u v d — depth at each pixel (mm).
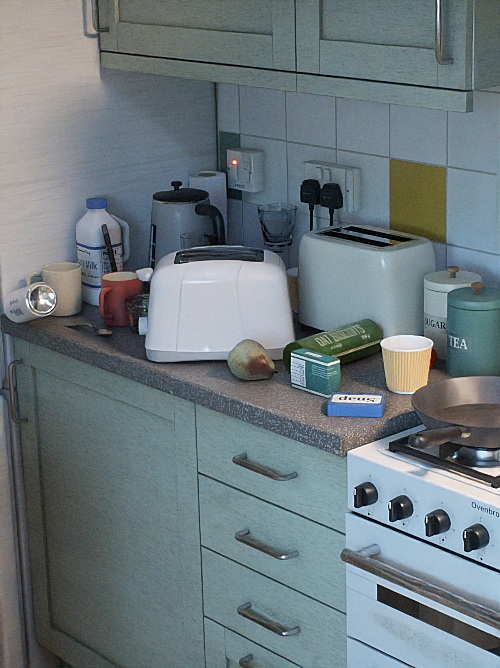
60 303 3089
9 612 3303
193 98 3355
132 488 2948
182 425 2764
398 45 2533
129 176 3282
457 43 2425
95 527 3082
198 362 2784
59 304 3089
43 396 3130
